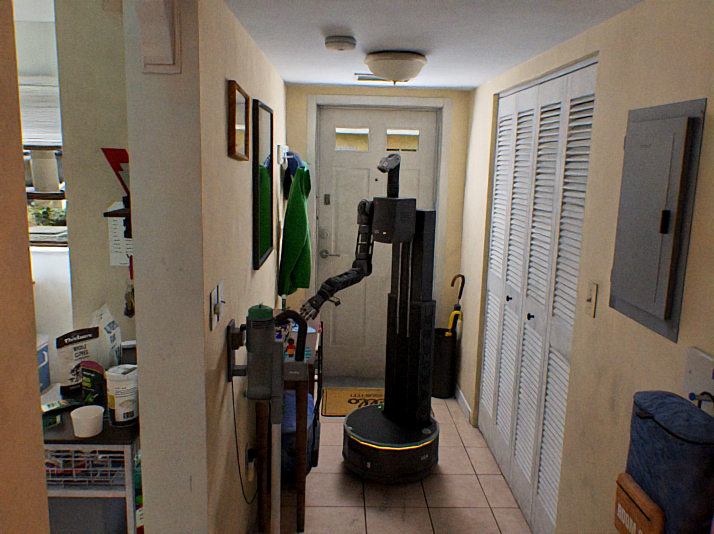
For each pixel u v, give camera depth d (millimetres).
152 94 1534
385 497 2925
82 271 2586
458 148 4056
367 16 1965
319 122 4125
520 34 2182
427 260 3009
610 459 1846
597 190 1978
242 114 2113
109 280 2596
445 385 4132
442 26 2084
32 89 3992
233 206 2054
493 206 3433
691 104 1451
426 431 3081
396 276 3151
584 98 2205
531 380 2712
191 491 1730
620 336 1797
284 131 3839
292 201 3520
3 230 651
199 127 1552
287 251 3533
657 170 1566
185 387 1675
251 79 2402
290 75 3454
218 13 1744
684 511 1203
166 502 1734
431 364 3129
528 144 2874
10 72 658
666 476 1232
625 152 1746
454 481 3087
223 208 1878
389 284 4340
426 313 3044
